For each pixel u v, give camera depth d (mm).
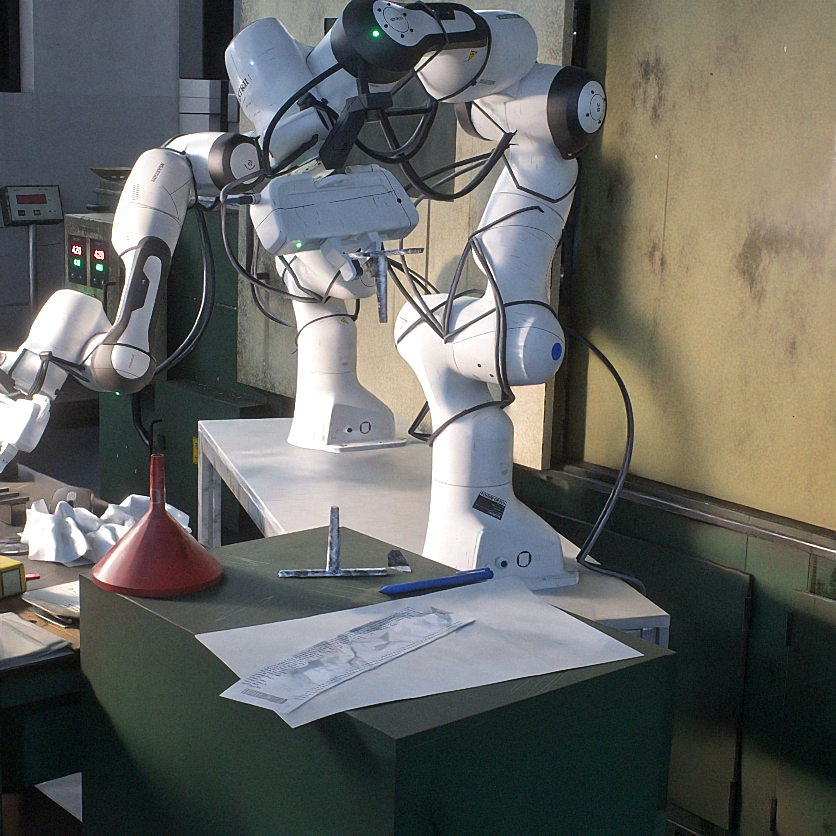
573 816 1470
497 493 2124
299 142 1687
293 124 1663
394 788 1311
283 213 1658
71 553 2052
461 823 1371
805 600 2626
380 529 2400
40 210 6595
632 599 2111
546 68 2079
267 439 2969
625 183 2896
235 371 4099
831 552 2566
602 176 2938
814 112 2568
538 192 2117
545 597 2107
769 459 2715
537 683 1433
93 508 2323
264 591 1663
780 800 2713
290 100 1617
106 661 1675
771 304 2676
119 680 1657
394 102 3241
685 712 2857
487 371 2067
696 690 2831
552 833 1454
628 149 2882
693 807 2868
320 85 1777
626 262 2916
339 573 1722
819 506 2646
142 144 7090
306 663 1460
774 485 2713
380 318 1696
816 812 2657
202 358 4214
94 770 1724
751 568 2721
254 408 3964
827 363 2603
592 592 2135
